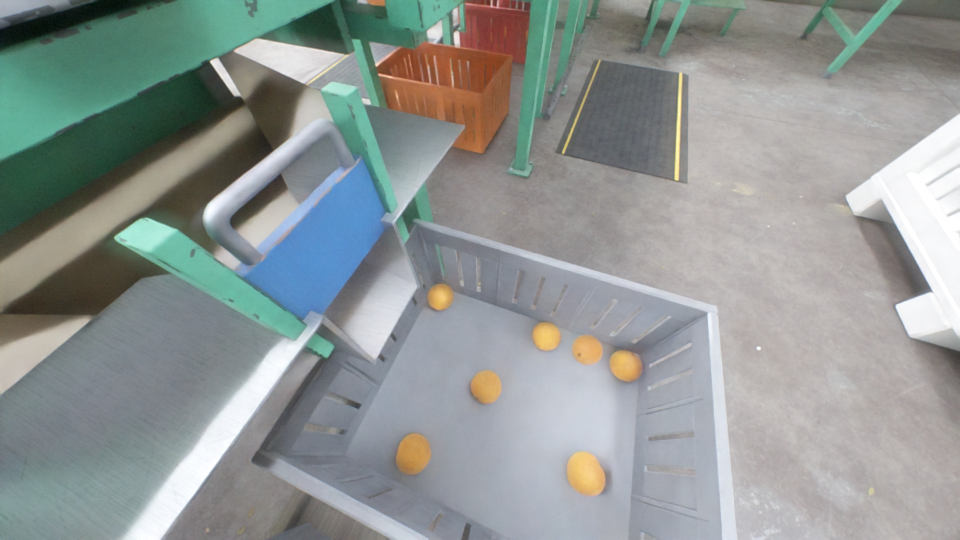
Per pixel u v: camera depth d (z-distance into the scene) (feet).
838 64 5.781
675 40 7.104
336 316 1.289
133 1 0.636
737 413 2.546
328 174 1.202
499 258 1.750
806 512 2.175
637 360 1.897
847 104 5.427
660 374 1.736
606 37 7.214
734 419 2.520
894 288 3.240
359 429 1.837
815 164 4.450
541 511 1.614
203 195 1.417
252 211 1.434
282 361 0.777
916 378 2.707
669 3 8.639
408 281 1.436
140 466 0.648
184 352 0.791
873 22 5.231
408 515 1.184
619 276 3.332
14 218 1.170
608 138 4.800
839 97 5.570
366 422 1.859
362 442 1.798
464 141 4.545
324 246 0.835
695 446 1.260
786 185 4.186
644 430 1.723
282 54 6.684
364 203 0.946
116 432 0.685
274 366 0.770
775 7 8.430
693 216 3.851
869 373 2.732
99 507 0.609
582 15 5.861
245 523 2.144
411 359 2.081
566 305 1.915
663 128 4.964
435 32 7.408
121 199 1.321
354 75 6.063
